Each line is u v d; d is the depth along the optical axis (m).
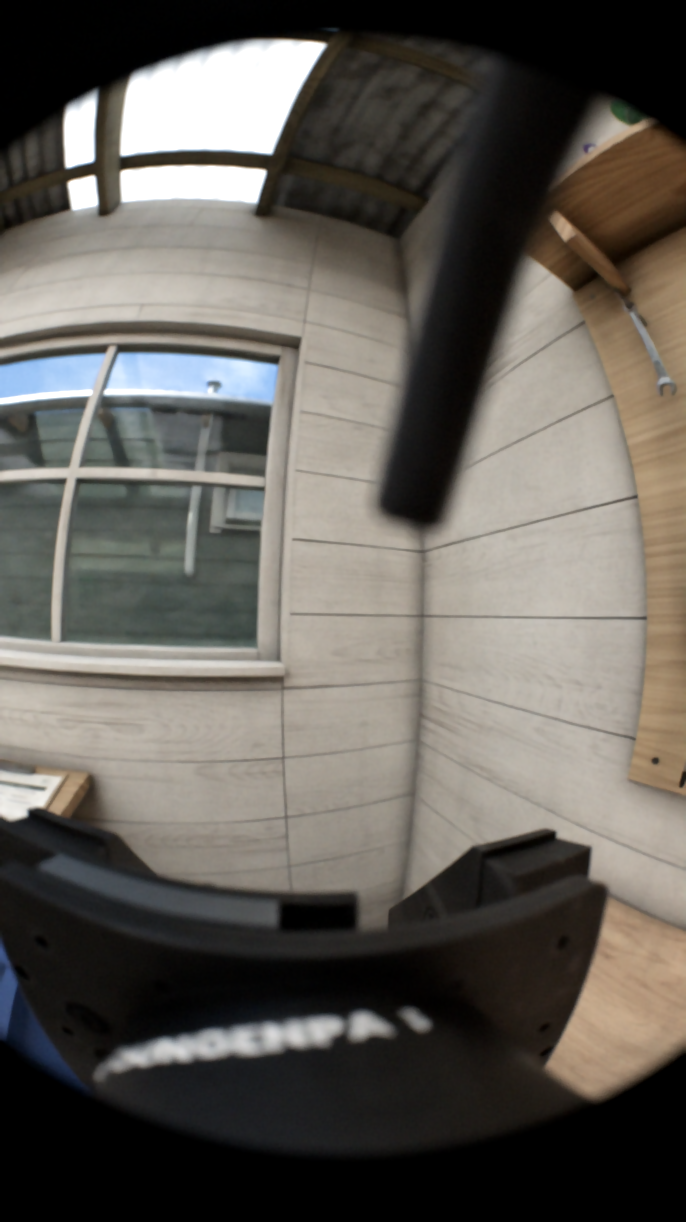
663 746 0.229
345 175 0.503
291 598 0.623
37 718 0.431
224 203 0.558
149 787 0.504
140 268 0.491
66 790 0.373
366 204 0.653
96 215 0.394
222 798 0.553
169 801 0.515
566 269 0.262
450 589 0.636
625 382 0.262
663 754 0.227
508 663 0.488
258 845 0.569
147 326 0.531
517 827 0.417
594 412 0.330
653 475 0.253
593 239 0.191
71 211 0.343
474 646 0.565
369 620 0.678
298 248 0.649
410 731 0.704
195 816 0.530
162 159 0.300
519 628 0.472
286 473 0.660
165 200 0.480
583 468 0.360
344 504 0.668
